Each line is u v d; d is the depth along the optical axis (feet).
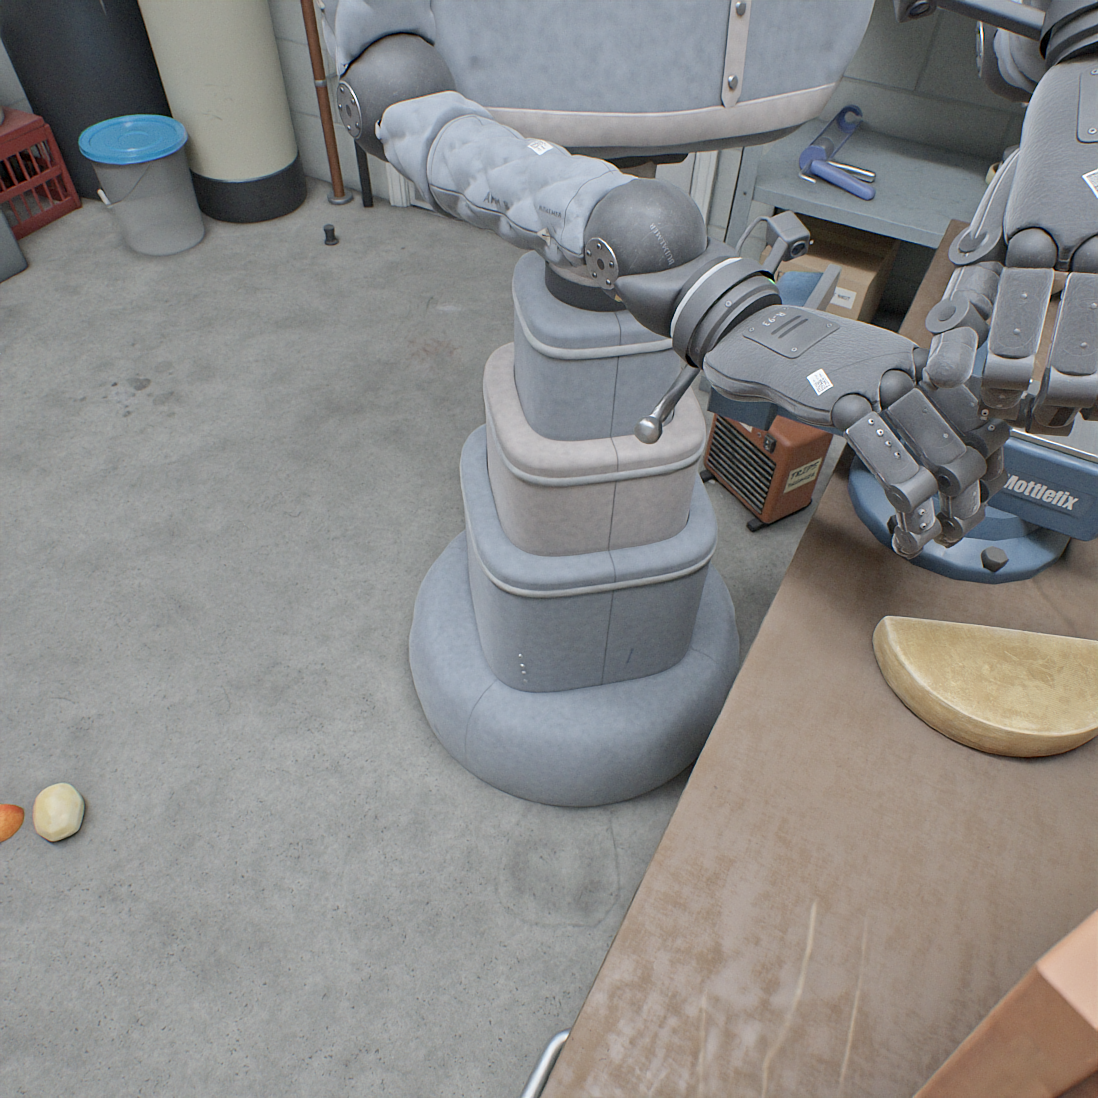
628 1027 1.230
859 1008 1.254
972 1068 0.454
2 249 7.534
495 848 4.330
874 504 1.889
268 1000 3.841
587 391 3.175
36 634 5.130
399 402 6.670
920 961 1.300
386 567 5.548
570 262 1.725
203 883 4.177
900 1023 1.243
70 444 6.254
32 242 8.120
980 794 1.485
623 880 4.239
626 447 3.330
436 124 1.975
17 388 6.667
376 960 3.964
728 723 1.566
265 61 7.639
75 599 5.312
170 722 4.759
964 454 1.294
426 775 4.586
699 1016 1.242
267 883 4.185
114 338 7.134
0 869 4.198
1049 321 2.476
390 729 4.765
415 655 4.565
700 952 1.301
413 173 2.032
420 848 4.320
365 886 4.187
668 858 1.396
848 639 1.700
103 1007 3.805
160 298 7.546
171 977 3.894
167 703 4.839
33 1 7.278
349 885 4.189
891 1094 1.183
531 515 3.496
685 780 4.605
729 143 2.406
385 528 5.777
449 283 7.826
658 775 4.399
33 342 7.069
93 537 5.657
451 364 7.012
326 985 3.888
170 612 5.264
